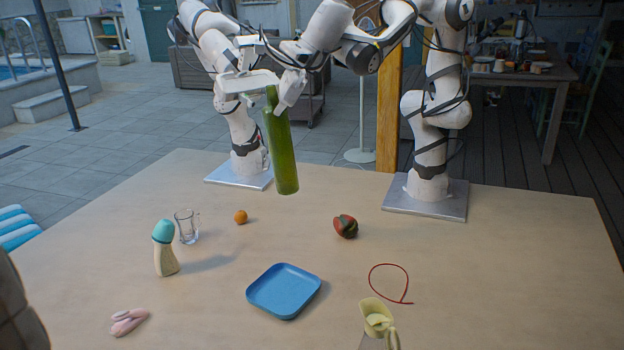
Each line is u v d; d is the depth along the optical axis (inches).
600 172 126.09
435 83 52.76
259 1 326.84
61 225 60.52
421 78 169.92
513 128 162.12
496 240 51.36
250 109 203.60
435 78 52.49
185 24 55.84
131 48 364.42
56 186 139.46
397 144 111.55
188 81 241.05
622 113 169.87
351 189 65.15
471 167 134.17
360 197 62.77
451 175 130.04
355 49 40.09
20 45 220.38
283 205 61.99
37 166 155.81
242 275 48.30
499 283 44.60
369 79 242.23
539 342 37.49
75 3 393.24
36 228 109.78
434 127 57.59
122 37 362.63
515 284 44.31
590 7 230.15
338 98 211.55
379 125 109.06
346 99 209.19
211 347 39.24
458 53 51.07
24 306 17.35
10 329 16.90
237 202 63.59
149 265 50.96
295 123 181.58
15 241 103.38
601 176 123.97
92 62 245.93
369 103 201.09
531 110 179.43
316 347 38.55
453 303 42.43
